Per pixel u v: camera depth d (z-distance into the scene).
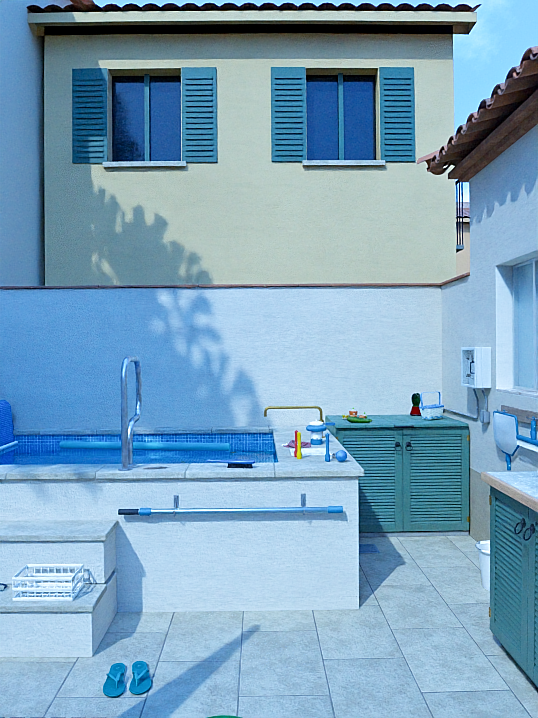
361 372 5.432
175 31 7.368
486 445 4.379
